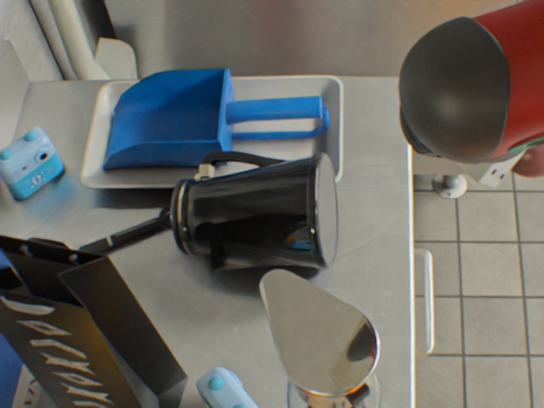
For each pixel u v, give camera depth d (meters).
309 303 0.747
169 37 1.712
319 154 1.072
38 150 1.189
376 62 1.738
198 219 1.080
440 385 1.940
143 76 1.822
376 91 1.289
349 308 0.741
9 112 1.286
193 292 1.134
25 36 1.401
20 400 1.012
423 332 2.014
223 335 1.097
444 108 0.523
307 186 1.029
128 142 1.269
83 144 1.285
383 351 1.066
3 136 1.266
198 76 1.234
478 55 0.515
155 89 1.259
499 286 2.060
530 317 2.008
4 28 1.316
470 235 2.142
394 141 1.237
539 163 0.842
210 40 1.713
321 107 1.188
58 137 1.297
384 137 1.242
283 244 1.050
